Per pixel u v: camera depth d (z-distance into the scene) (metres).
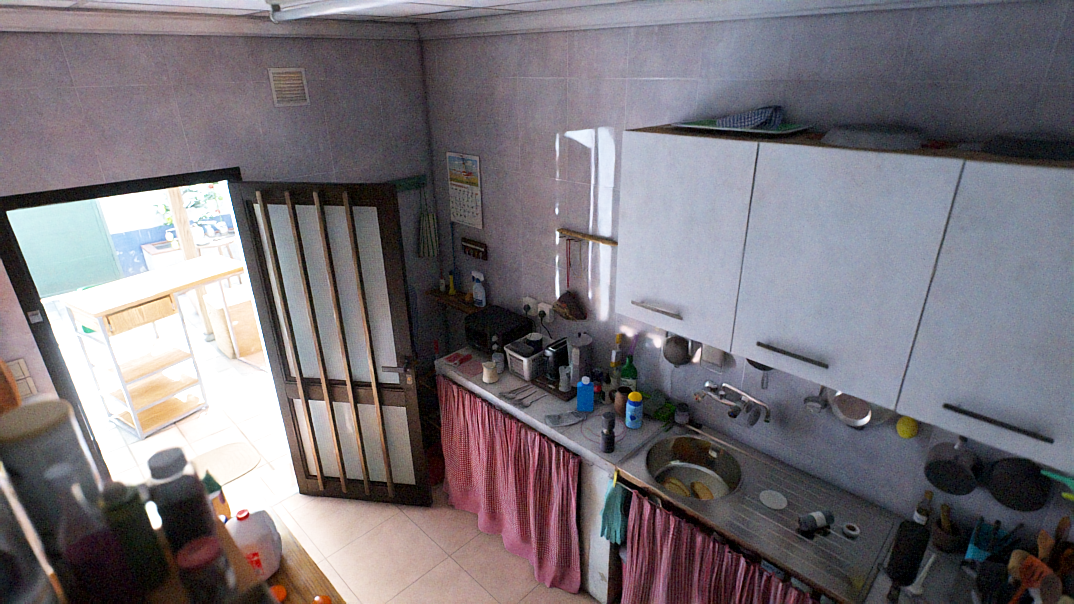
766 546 1.886
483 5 2.155
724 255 1.797
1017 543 1.762
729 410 2.240
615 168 2.444
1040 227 1.232
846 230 1.517
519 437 2.640
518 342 2.920
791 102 1.857
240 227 2.660
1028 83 1.439
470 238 3.350
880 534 1.928
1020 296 1.292
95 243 6.323
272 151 2.723
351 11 2.323
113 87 2.226
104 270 6.450
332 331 2.844
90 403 4.252
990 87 1.494
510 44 2.670
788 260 1.654
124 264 6.563
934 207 1.361
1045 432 1.333
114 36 2.187
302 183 2.533
